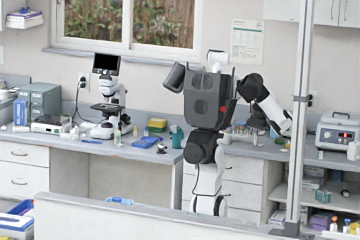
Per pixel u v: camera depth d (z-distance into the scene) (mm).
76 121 6609
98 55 6190
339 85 6077
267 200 5806
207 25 6286
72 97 6730
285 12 5759
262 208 5790
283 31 6124
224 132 5811
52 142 6126
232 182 5796
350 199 5808
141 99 6556
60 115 6570
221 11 6234
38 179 6247
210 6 6251
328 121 5729
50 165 6219
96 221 4020
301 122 3636
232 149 5708
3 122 6526
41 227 4117
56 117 6557
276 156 5624
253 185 5754
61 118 6461
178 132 6114
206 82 5201
